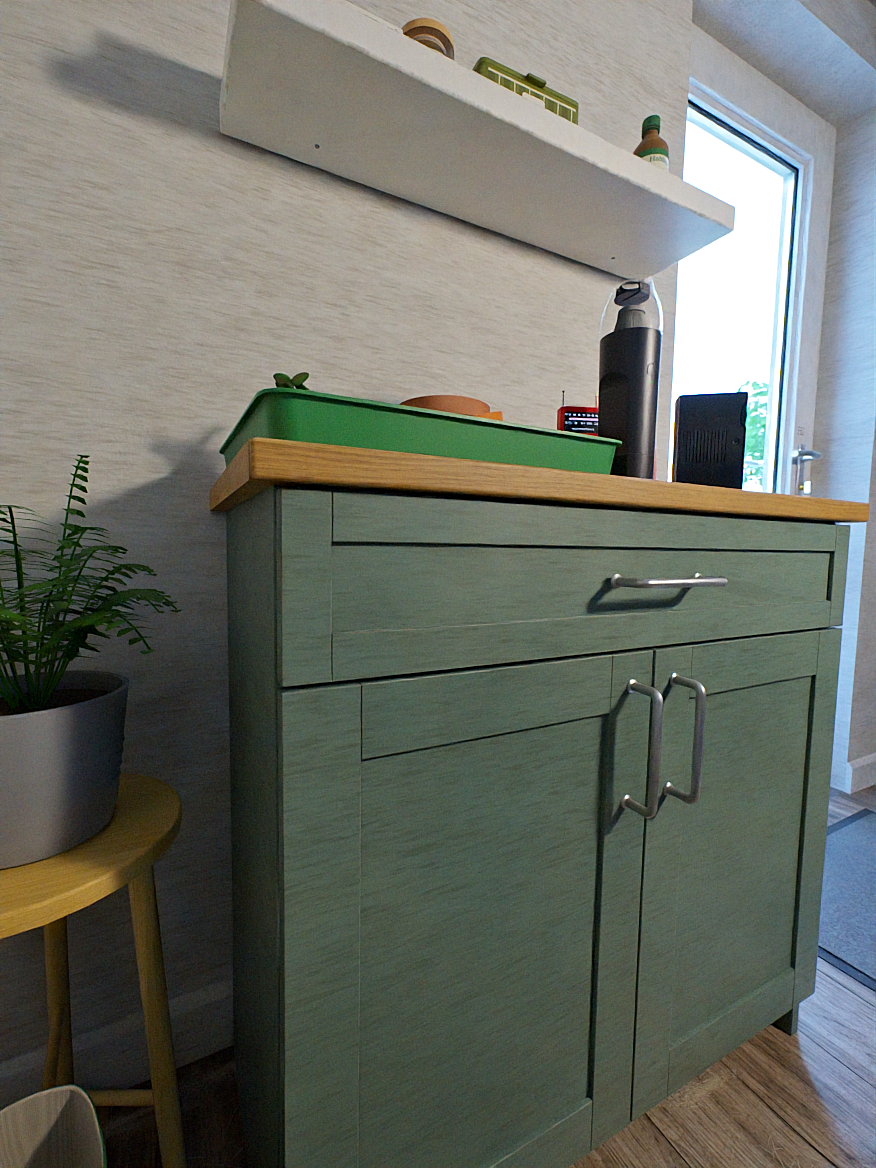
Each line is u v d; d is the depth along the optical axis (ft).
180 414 2.231
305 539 1.213
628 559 1.736
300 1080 1.312
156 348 2.170
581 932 1.772
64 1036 1.987
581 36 3.041
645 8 3.249
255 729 1.594
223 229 2.252
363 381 2.594
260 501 1.413
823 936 3.239
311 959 1.301
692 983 2.092
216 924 2.465
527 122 2.161
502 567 1.501
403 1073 1.478
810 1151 2.074
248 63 1.885
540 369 3.088
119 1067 2.274
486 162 2.342
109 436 2.118
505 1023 1.643
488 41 2.768
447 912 1.507
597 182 2.458
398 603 1.357
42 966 2.154
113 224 2.071
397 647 1.345
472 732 1.476
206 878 2.428
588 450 1.740
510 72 2.240
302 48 1.825
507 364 2.978
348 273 2.517
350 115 2.101
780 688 2.226
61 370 2.029
